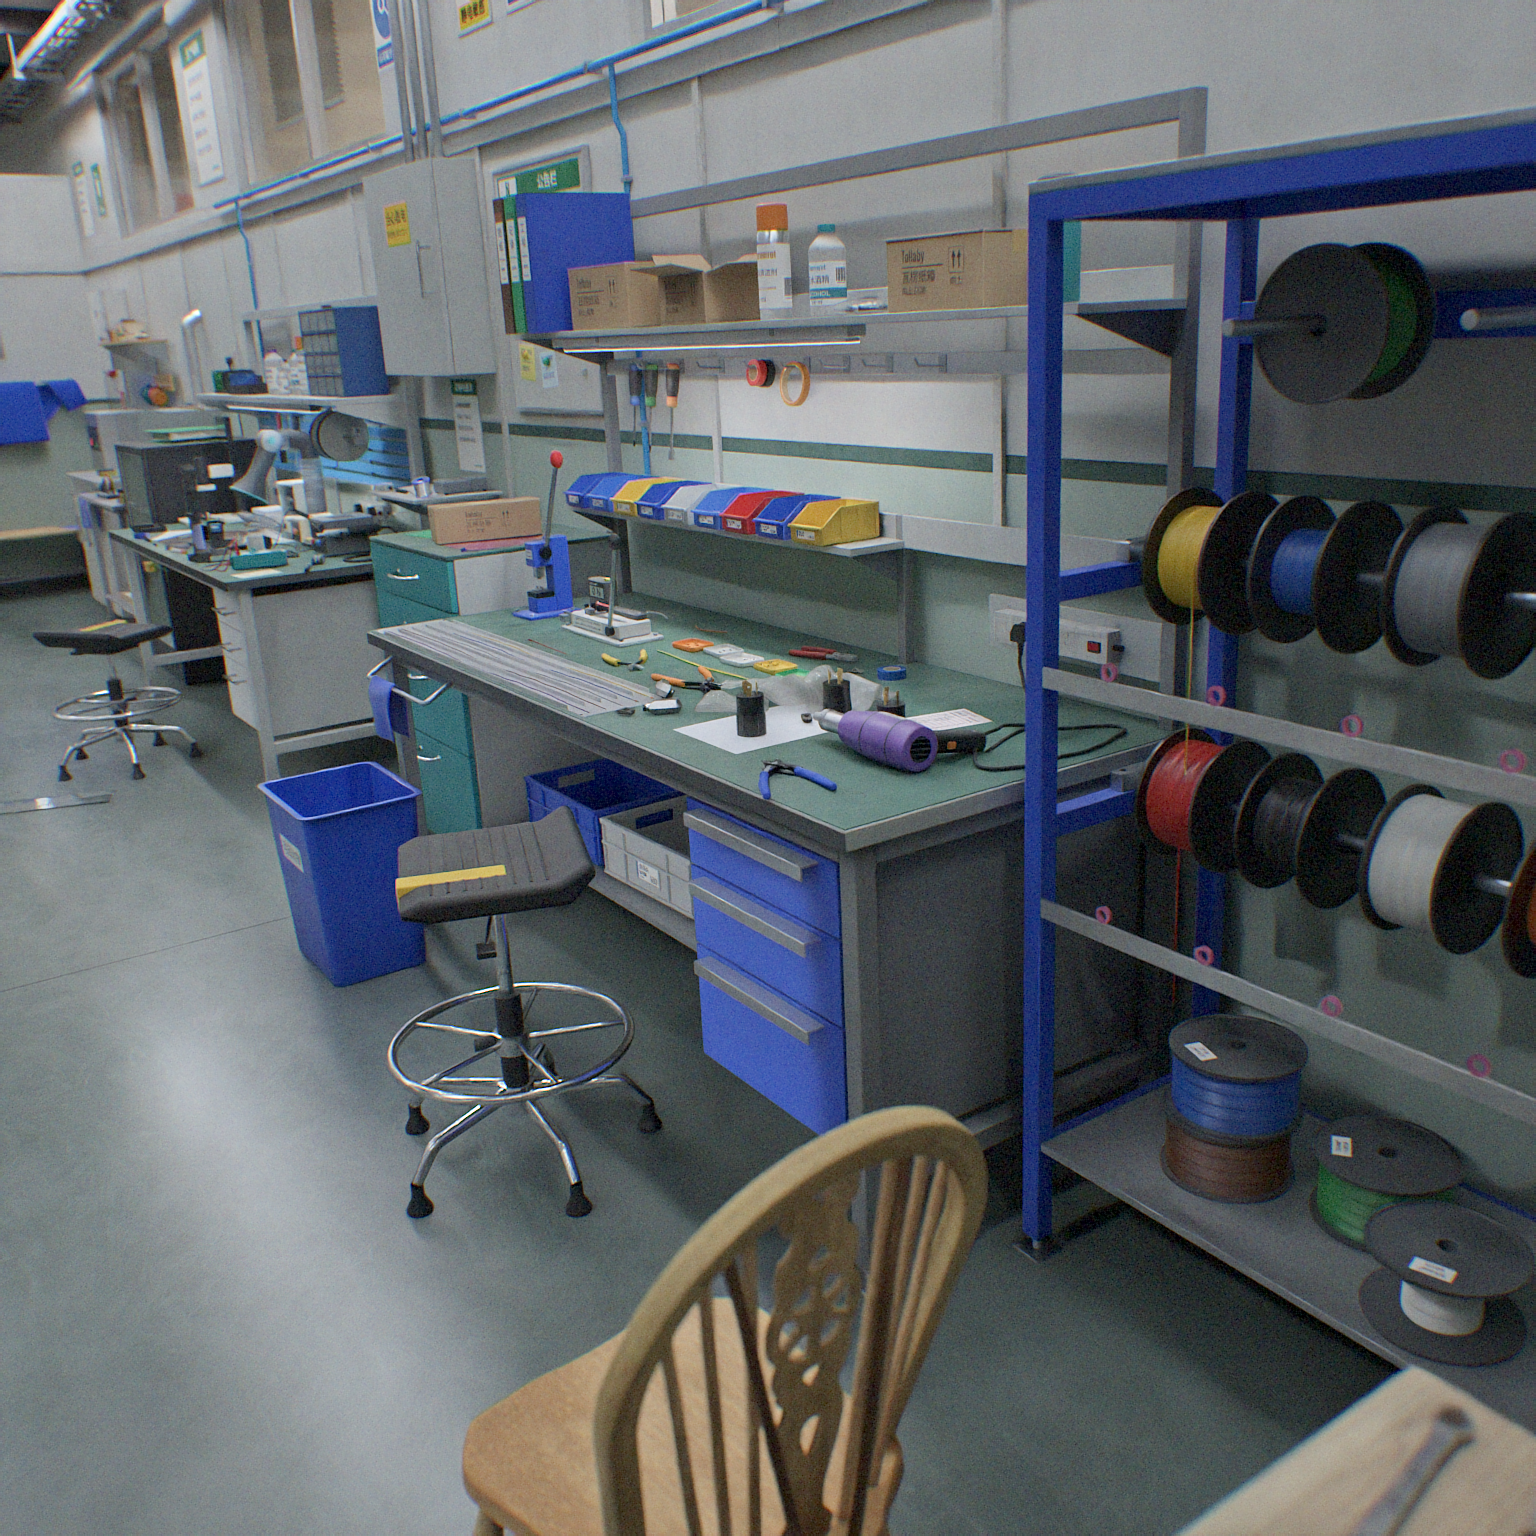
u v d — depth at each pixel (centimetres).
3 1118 294.9
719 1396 111.5
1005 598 268.8
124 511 702.2
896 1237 118.6
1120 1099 243.5
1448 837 176.3
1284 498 221.1
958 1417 202.1
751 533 308.4
